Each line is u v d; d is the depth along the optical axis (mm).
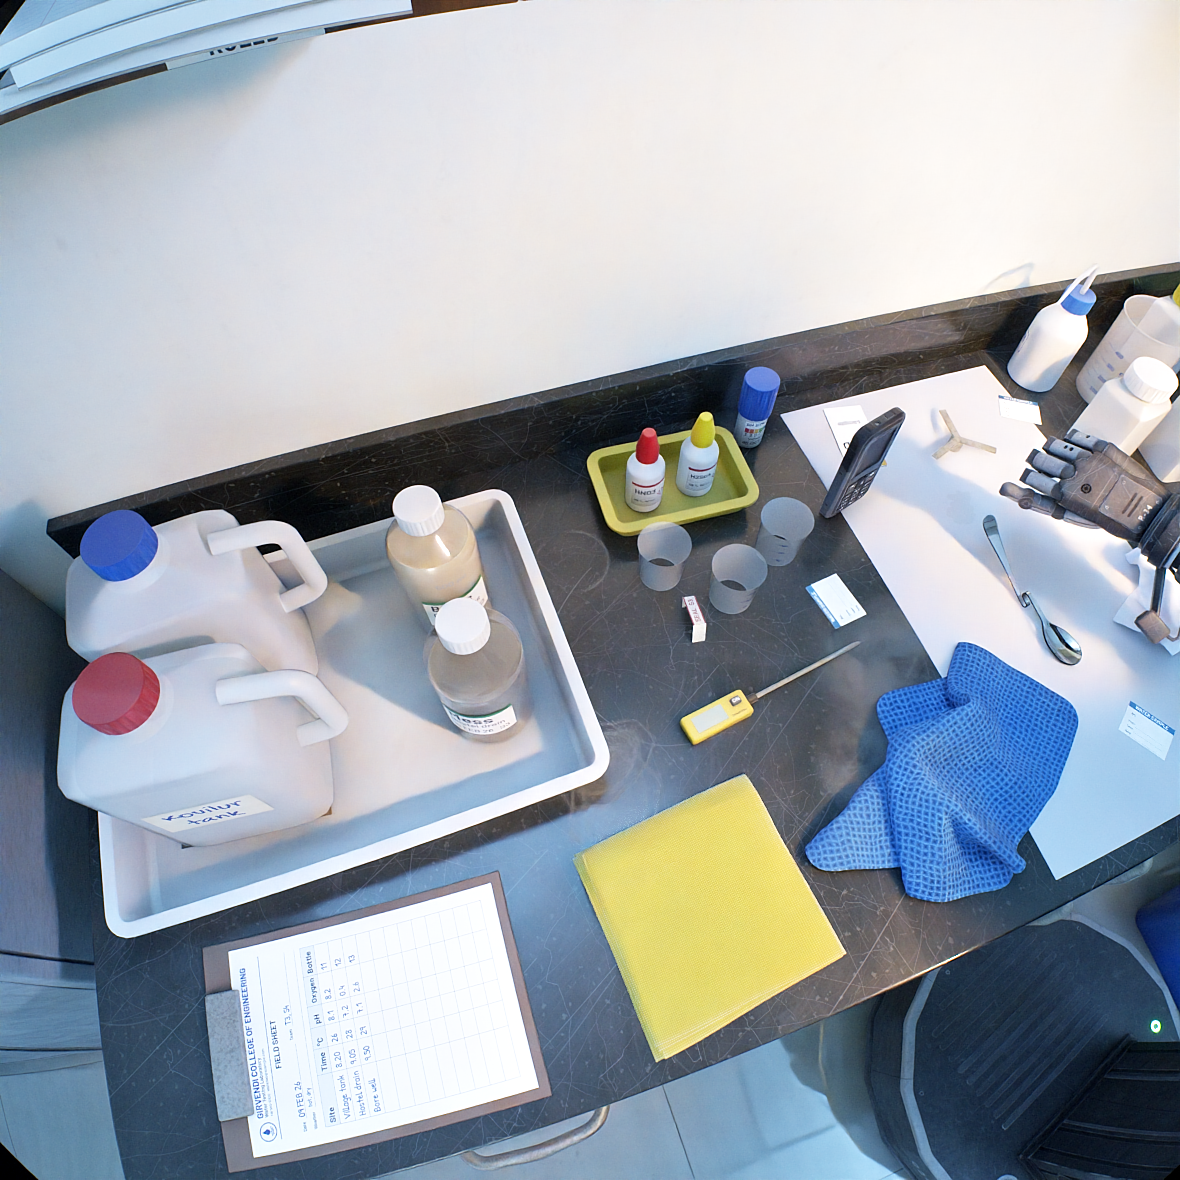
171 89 388
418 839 516
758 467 762
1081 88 586
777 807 577
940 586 684
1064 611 670
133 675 399
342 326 577
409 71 430
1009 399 817
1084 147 650
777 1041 1228
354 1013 492
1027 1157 912
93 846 552
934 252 720
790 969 509
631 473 681
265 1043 479
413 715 613
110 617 464
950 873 529
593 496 741
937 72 540
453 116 465
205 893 533
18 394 516
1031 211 708
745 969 510
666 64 478
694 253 630
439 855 557
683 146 538
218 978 502
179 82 387
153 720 413
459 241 548
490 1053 481
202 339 541
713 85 502
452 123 469
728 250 639
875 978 509
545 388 711
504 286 596
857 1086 1185
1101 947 1079
